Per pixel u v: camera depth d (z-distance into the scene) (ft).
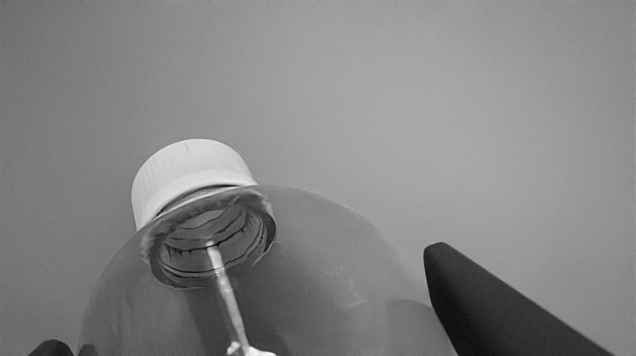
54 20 0.509
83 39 0.509
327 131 0.512
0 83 0.508
